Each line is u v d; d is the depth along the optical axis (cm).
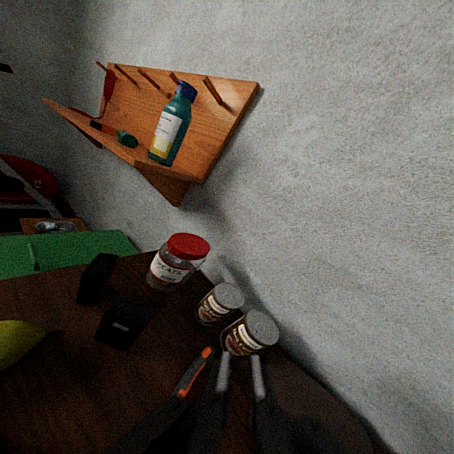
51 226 99.0
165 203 60.0
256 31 34.9
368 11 25.1
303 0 29.6
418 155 23.8
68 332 24.5
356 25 26.0
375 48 25.1
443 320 24.2
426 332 25.3
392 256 26.6
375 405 30.1
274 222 37.3
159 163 38.2
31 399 18.1
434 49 22.0
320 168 31.0
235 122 38.3
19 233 100.3
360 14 25.6
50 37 87.4
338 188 29.7
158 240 65.4
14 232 99.5
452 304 23.5
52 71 95.7
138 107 60.0
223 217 45.4
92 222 108.2
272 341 28.2
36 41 85.8
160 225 63.4
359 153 27.5
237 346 29.5
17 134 105.1
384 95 25.1
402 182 25.0
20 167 97.8
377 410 30.0
